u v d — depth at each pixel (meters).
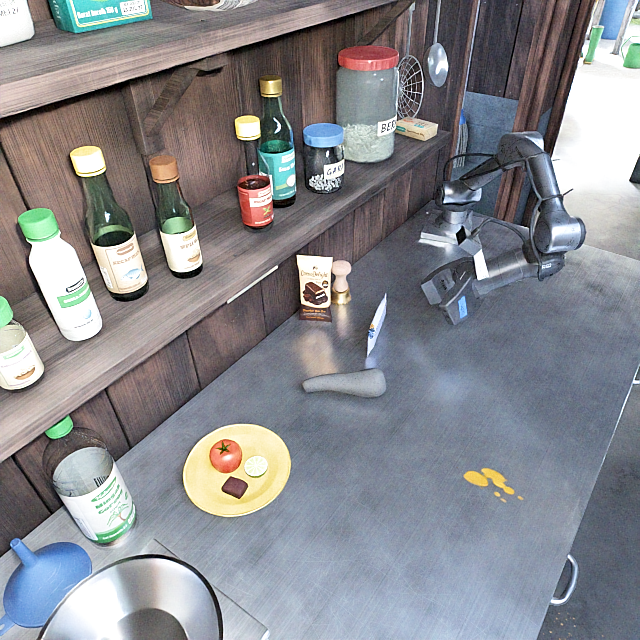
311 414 0.989
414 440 0.939
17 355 0.506
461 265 1.073
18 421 0.505
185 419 0.985
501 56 2.455
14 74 0.394
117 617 0.646
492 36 2.432
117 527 0.761
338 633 0.700
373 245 1.441
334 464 0.903
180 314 0.628
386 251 1.423
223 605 0.662
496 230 1.498
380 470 0.893
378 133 0.918
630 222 3.086
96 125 0.656
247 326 1.094
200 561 0.777
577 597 1.481
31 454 0.766
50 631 0.598
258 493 0.850
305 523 0.821
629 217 3.132
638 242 2.916
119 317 0.625
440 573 0.758
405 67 1.141
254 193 0.724
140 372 0.887
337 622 0.710
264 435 0.932
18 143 0.589
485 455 0.912
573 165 3.713
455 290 1.035
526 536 0.799
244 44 0.541
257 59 0.833
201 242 0.754
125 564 0.653
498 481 0.871
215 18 0.549
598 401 1.002
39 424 0.513
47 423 0.520
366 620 0.711
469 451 0.919
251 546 0.794
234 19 0.543
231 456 0.858
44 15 0.561
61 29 0.515
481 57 2.511
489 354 1.107
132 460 0.916
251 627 0.641
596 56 5.975
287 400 1.017
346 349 1.126
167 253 0.660
